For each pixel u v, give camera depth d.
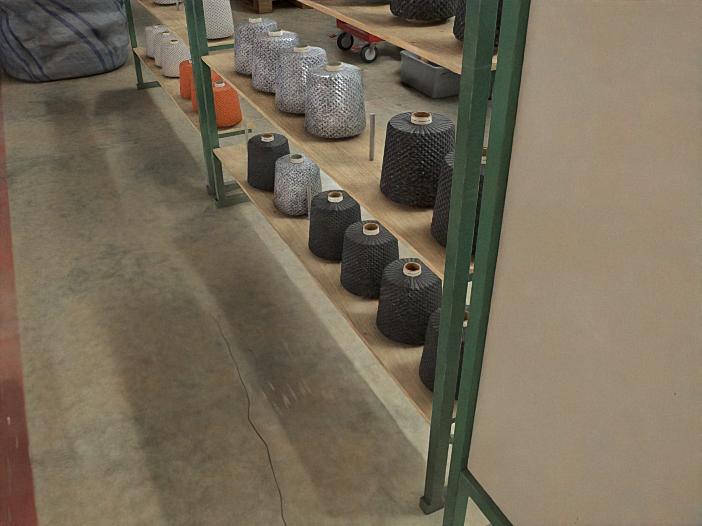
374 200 1.306
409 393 1.335
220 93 2.517
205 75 2.274
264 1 5.559
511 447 0.960
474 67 0.858
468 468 1.104
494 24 0.838
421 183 1.234
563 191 0.724
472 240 1.019
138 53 3.594
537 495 0.926
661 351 0.649
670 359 0.640
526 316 0.846
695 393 0.621
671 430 0.661
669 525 0.695
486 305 0.916
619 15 0.593
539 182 0.757
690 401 0.629
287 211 1.953
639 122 0.604
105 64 4.073
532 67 0.718
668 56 0.557
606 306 0.706
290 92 1.676
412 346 1.460
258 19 1.963
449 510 1.184
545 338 0.820
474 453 1.071
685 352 0.621
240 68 2.002
